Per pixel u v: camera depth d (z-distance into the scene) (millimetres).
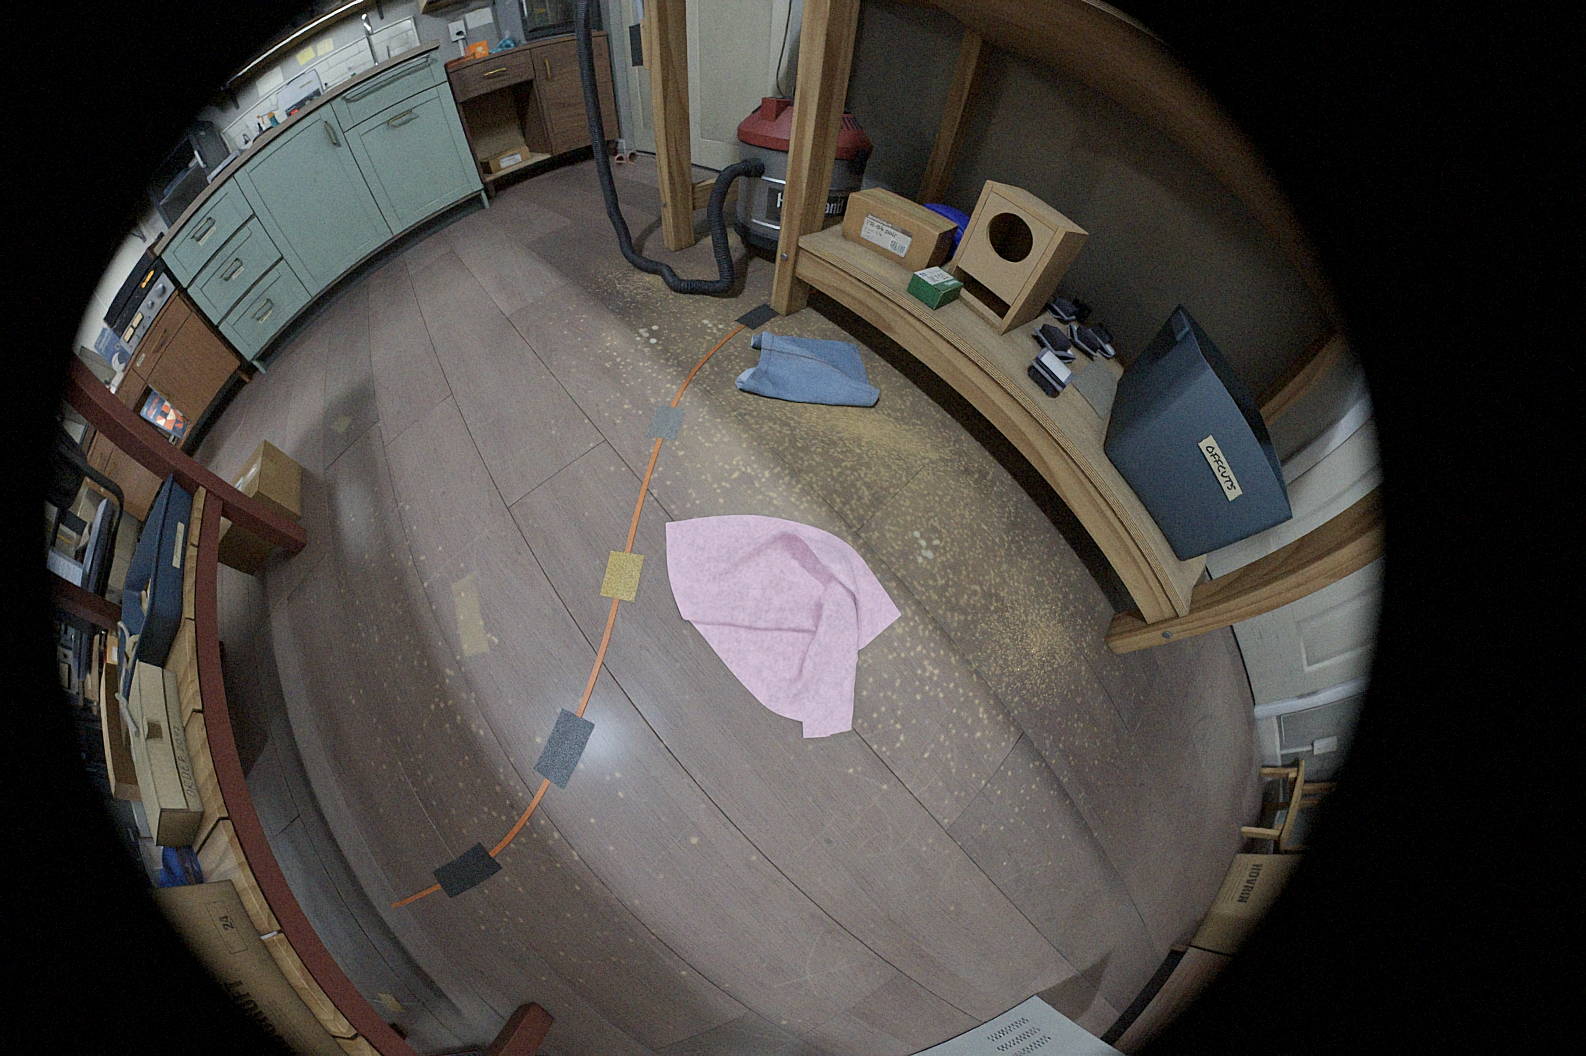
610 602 479
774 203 611
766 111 436
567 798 383
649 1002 258
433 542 509
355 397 654
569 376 630
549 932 301
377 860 306
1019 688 424
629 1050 205
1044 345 444
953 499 538
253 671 394
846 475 550
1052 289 393
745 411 594
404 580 485
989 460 568
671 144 536
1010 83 245
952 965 255
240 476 418
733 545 506
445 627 460
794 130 352
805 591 481
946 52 271
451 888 309
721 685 441
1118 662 421
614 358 645
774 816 379
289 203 420
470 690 429
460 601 475
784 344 578
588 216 938
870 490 541
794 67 540
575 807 379
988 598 477
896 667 445
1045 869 302
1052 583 482
